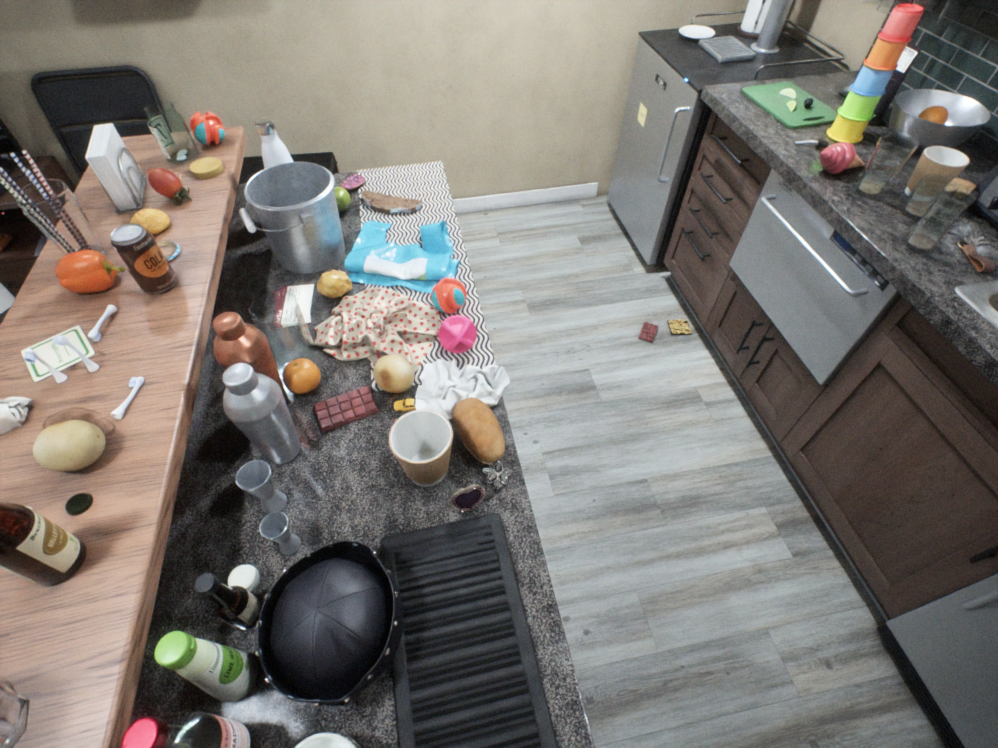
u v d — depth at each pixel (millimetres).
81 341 914
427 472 847
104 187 1116
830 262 1496
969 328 1127
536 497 1875
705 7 2409
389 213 1411
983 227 1350
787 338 1720
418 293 1214
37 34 2030
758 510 1835
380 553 832
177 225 1131
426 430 906
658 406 2121
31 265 2323
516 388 2187
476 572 803
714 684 1504
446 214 1412
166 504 736
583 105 2651
